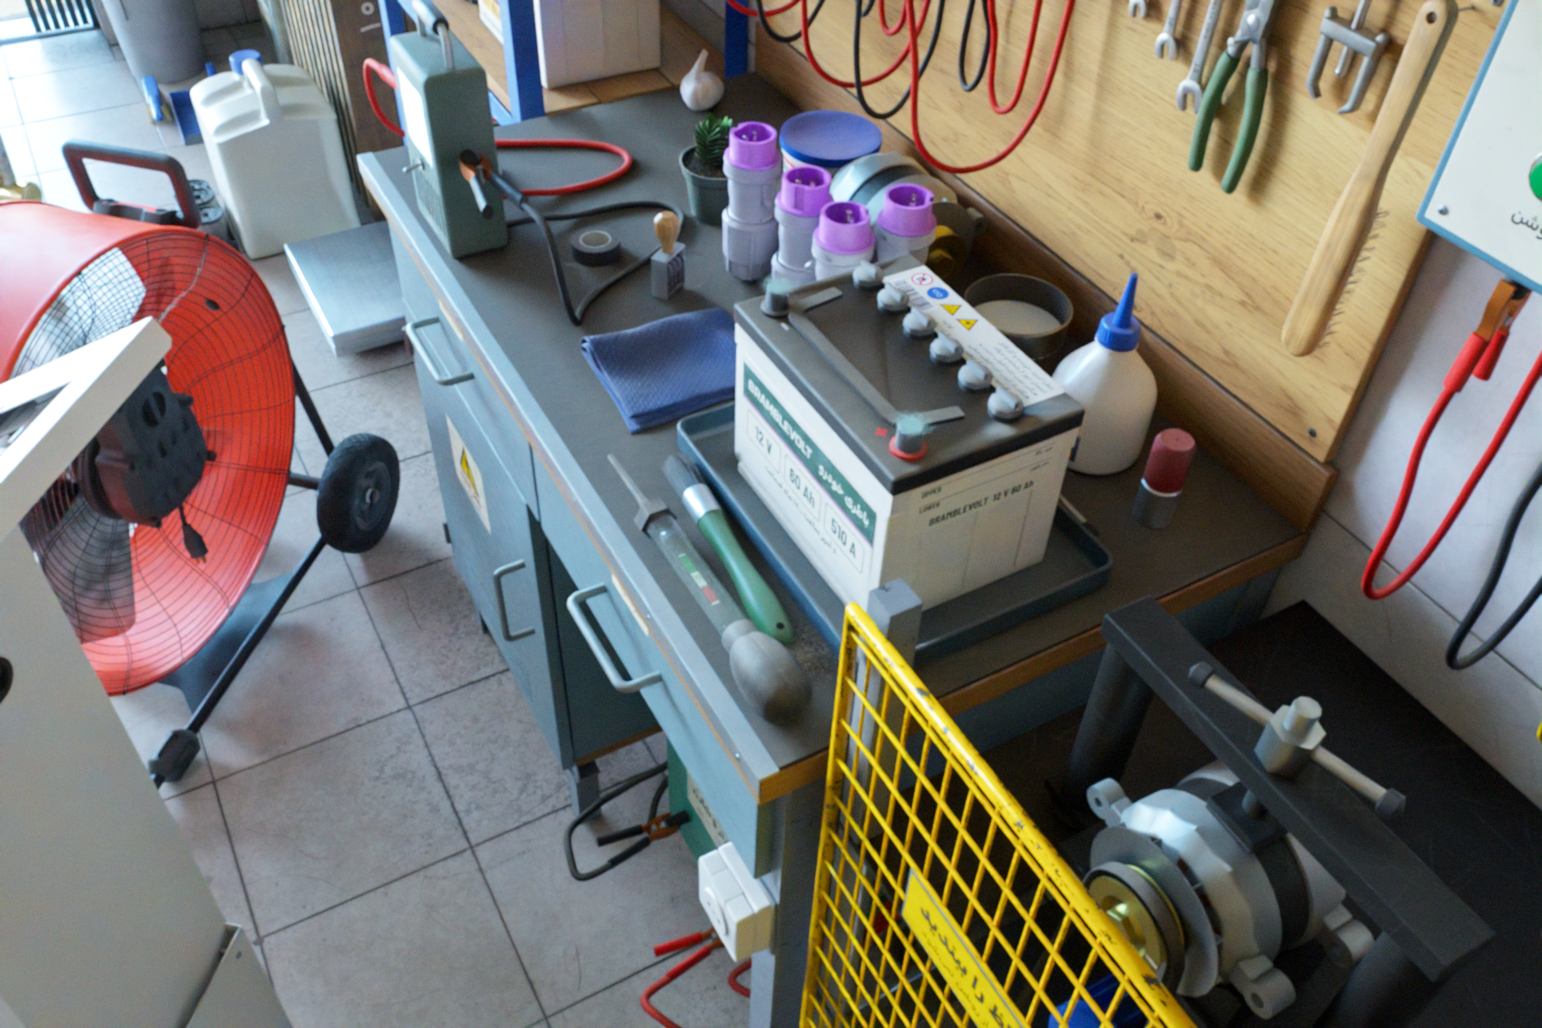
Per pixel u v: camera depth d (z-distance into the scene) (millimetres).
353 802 1871
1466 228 799
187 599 1999
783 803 987
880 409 939
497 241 1389
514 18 1574
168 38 3398
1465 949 680
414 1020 1641
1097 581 1051
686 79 1637
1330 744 1045
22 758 943
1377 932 925
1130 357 1111
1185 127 1091
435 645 2090
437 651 2081
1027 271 1350
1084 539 1080
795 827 1014
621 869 1808
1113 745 900
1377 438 1039
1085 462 1152
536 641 1610
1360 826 733
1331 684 1091
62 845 1006
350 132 2862
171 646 1919
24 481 727
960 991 829
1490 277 907
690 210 1478
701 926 1749
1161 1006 616
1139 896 803
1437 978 682
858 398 964
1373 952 729
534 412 1205
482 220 1364
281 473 2043
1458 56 858
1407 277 950
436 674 2047
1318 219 1000
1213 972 789
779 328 1025
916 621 801
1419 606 1055
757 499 1124
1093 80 1171
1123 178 1178
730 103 1674
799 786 954
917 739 1032
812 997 1143
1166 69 1089
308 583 2178
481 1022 1642
